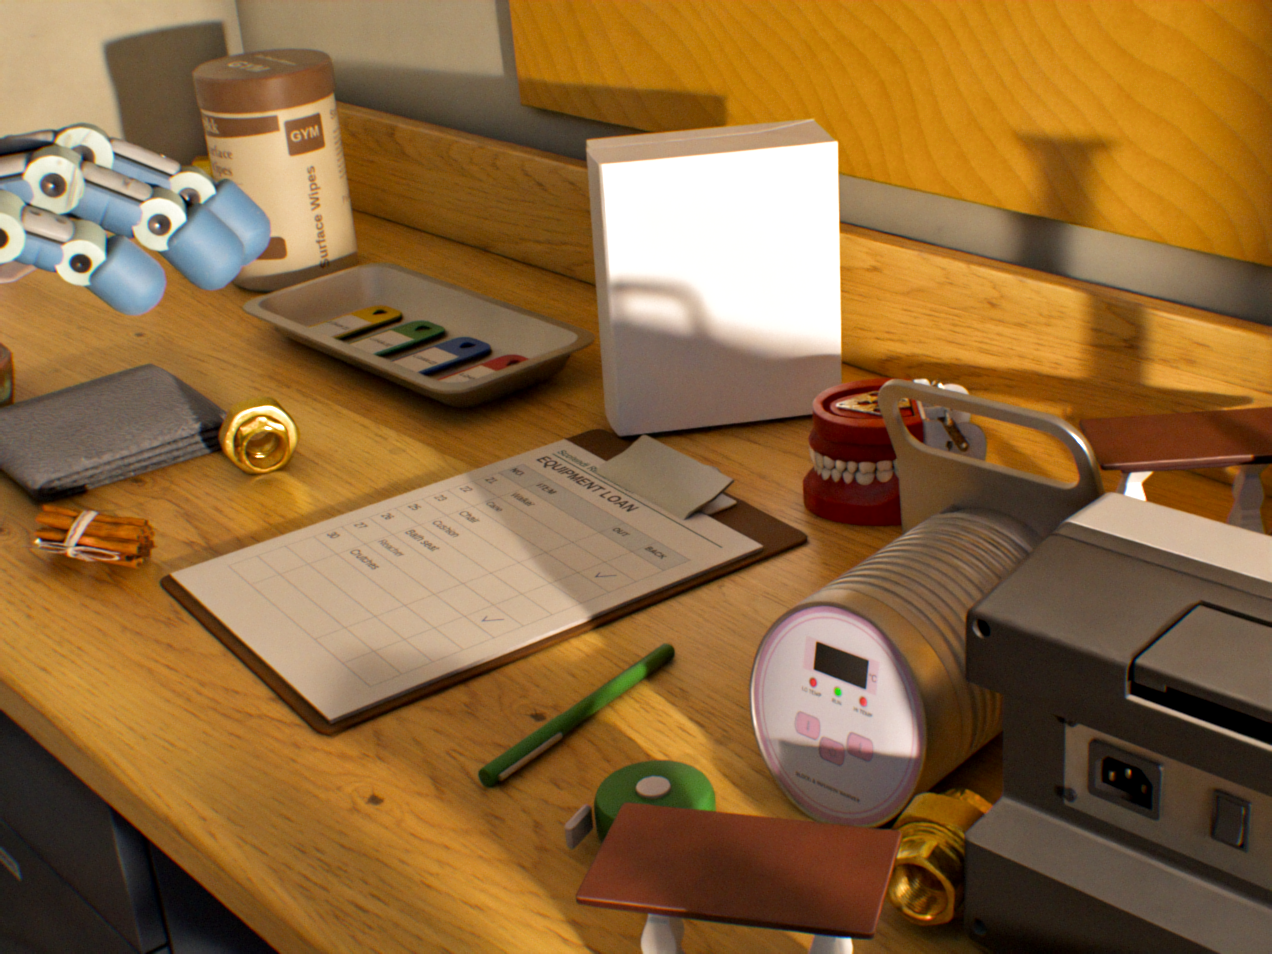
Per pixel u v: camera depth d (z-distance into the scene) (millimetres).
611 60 1490
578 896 708
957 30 1212
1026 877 713
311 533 1153
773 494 1167
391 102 1783
